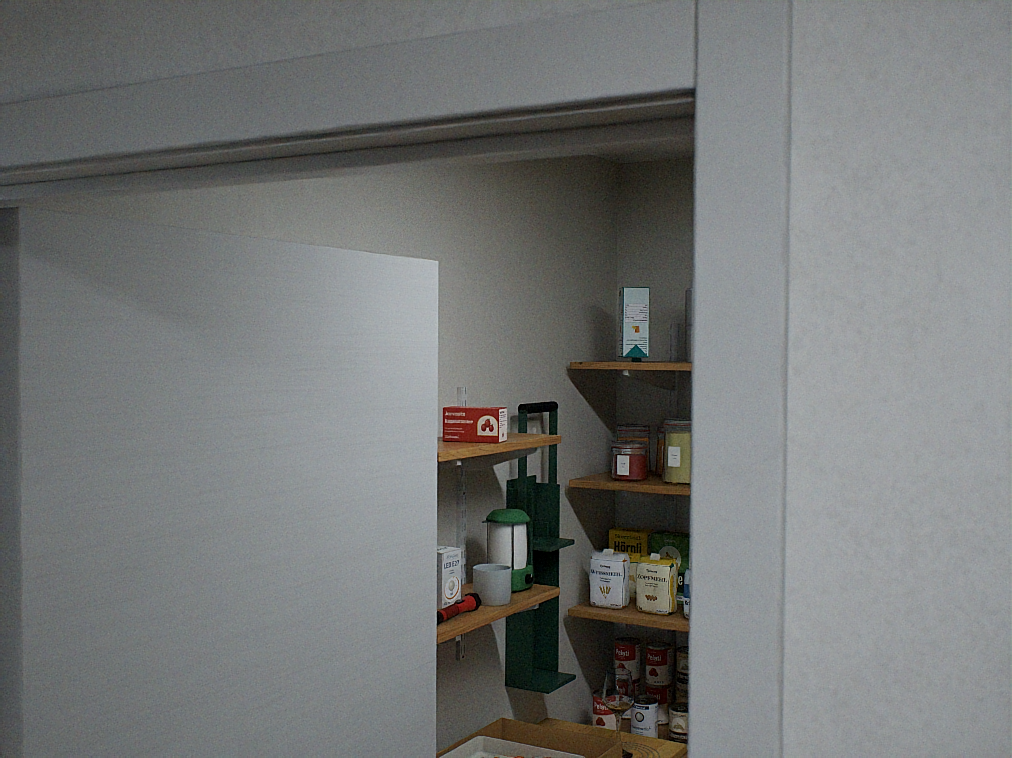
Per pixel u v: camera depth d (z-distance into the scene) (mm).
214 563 1613
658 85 747
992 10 657
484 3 827
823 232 708
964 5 665
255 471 1686
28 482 1334
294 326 1760
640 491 3005
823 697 715
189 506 1567
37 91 1074
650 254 3363
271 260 1709
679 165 3312
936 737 681
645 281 3373
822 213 708
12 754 1343
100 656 1434
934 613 680
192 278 1564
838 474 707
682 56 739
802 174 714
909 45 681
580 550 3242
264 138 924
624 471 3075
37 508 1346
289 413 1753
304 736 1801
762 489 718
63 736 1386
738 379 724
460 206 2660
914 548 685
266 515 1710
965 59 665
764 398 716
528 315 2952
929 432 680
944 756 679
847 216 701
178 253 1540
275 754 1739
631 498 3410
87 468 1410
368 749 1958
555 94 785
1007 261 656
